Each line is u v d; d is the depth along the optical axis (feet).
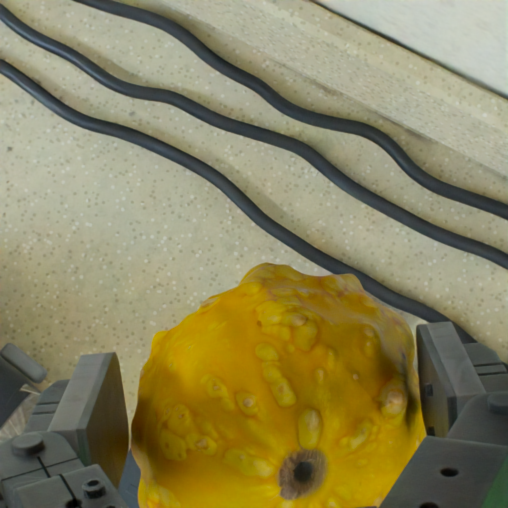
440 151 1.597
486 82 1.456
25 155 1.603
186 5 1.622
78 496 0.449
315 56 1.542
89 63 1.616
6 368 1.413
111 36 1.650
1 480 0.503
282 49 1.583
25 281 1.554
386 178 1.587
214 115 1.592
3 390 1.390
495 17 1.291
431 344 0.620
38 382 1.450
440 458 0.448
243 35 1.612
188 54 1.641
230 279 1.551
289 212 1.576
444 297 1.541
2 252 1.565
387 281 1.548
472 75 1.458
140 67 1.637
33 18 1.659
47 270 1.558
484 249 1.535
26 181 1.593
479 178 1.585
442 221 1.569
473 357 0.627
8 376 1.402
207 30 1.651
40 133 1.611
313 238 1.565
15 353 1.443
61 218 1.577
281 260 1.557
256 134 1.585
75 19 1.658
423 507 0.415
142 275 1.554
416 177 1.567
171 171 1.594
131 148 1.604
